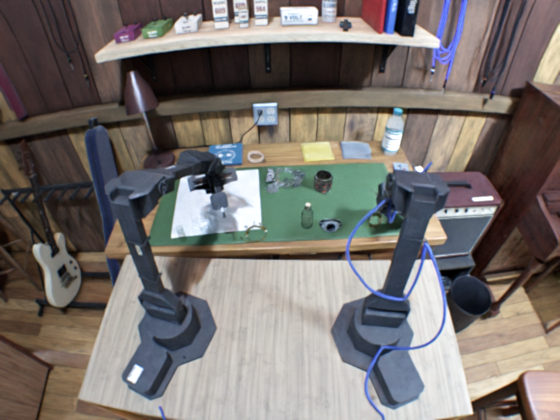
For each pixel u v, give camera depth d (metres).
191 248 1.013
